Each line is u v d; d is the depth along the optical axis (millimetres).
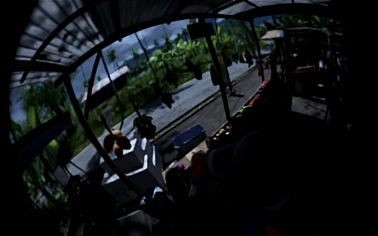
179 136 2563
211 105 4113
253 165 220
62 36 226
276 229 118
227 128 1462
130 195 1498
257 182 207
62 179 1173
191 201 598
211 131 2803
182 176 1031
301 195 529
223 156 400
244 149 257
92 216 1157
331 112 528
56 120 365
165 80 11628
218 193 625
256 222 377
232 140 1192
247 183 228
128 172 1445
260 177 204
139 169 1441
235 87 4697
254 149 241
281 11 946
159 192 999
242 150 261
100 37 673
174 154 2592
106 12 420
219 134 1405
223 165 385
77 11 184
